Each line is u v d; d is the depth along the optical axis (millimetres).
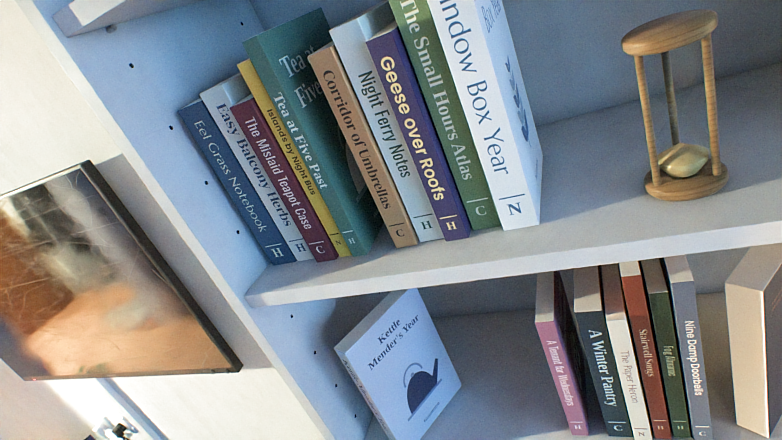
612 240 342
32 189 921
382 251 465
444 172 393
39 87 848
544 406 591
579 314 444
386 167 417
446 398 651
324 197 446
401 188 422
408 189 421
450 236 427
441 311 812
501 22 408
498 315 765
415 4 336
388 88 365
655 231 332
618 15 493
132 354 1182
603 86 535
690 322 405
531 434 566
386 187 422
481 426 603
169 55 473
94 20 365
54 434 1905
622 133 476
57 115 874
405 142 395
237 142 453
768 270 394
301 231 481
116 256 963
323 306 630
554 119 572
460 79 347
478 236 418
